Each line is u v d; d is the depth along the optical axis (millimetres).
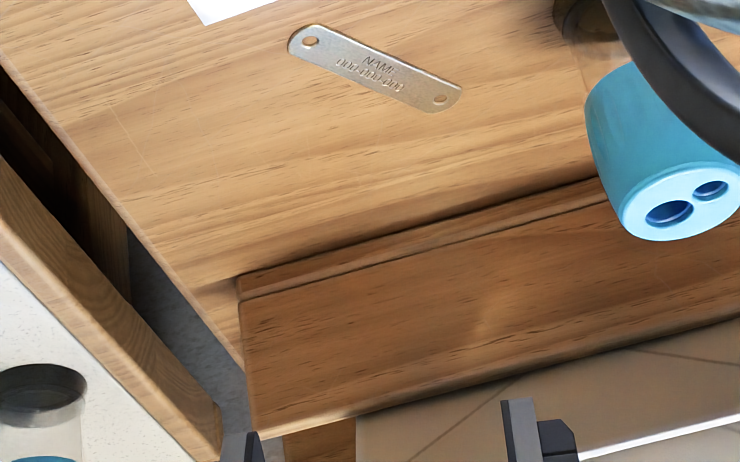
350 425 565
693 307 505
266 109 483
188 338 747
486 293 530
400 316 535
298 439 568
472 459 486
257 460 297
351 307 543
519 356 514
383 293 542
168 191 513
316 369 534
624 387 493
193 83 466
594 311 514
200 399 672
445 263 541
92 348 576
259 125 490
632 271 518
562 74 490
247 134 493
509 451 279
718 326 506
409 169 523
